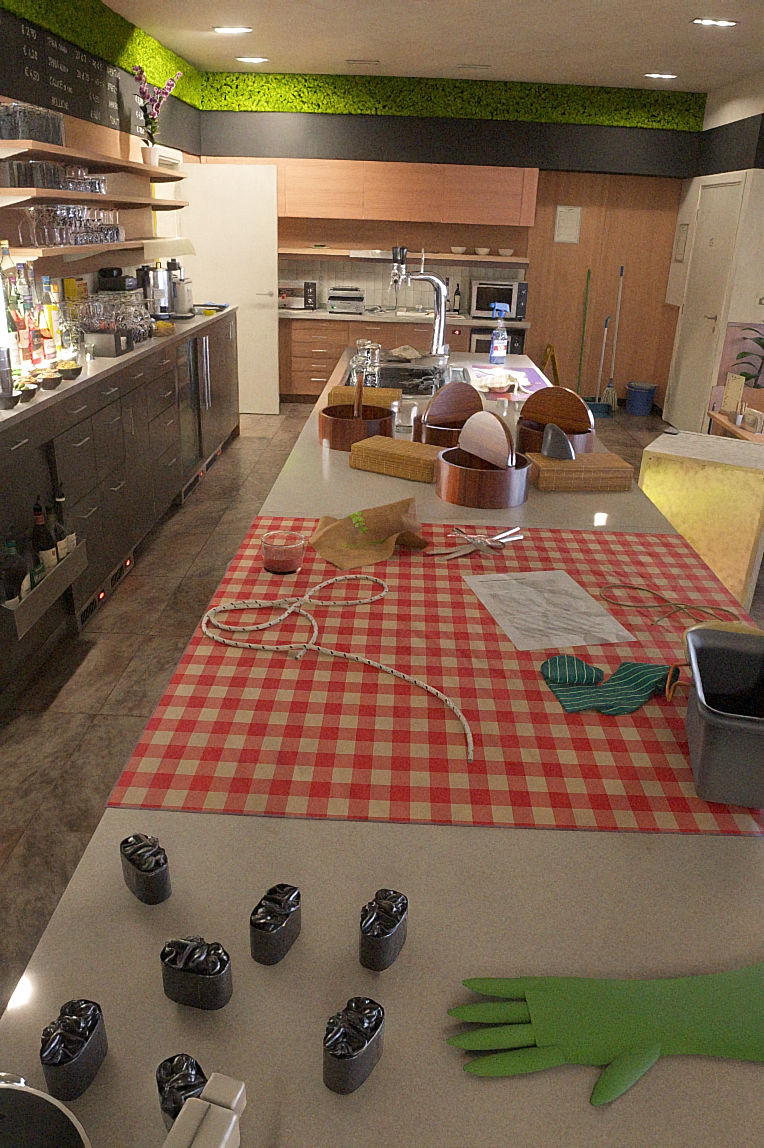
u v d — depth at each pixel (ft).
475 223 23.670
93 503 11.325
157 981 2.321
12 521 9.126
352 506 6.270
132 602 12.039
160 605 11.983
